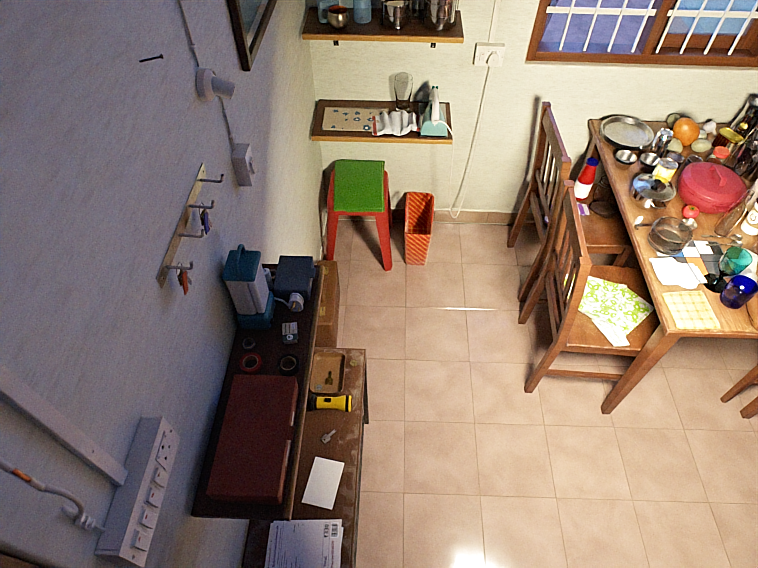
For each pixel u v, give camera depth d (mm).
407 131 2252
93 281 669
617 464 2160
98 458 671
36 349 564
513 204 2932
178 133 917
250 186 1284
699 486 2105
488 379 2407
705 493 2090
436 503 2058
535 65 2280
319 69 2325
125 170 740
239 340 1276
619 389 2126
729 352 2507
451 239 2965
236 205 1271
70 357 625
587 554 1945
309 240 2402
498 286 2753
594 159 2376
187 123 955
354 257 2873
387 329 2577
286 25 1763
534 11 2094
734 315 1735
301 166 2137
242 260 1162
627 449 2201
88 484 670
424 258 2782
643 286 2191
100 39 667
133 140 760
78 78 623
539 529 2000
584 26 4643
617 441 2225
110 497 725
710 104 2395
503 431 2249
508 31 2162
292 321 1313
